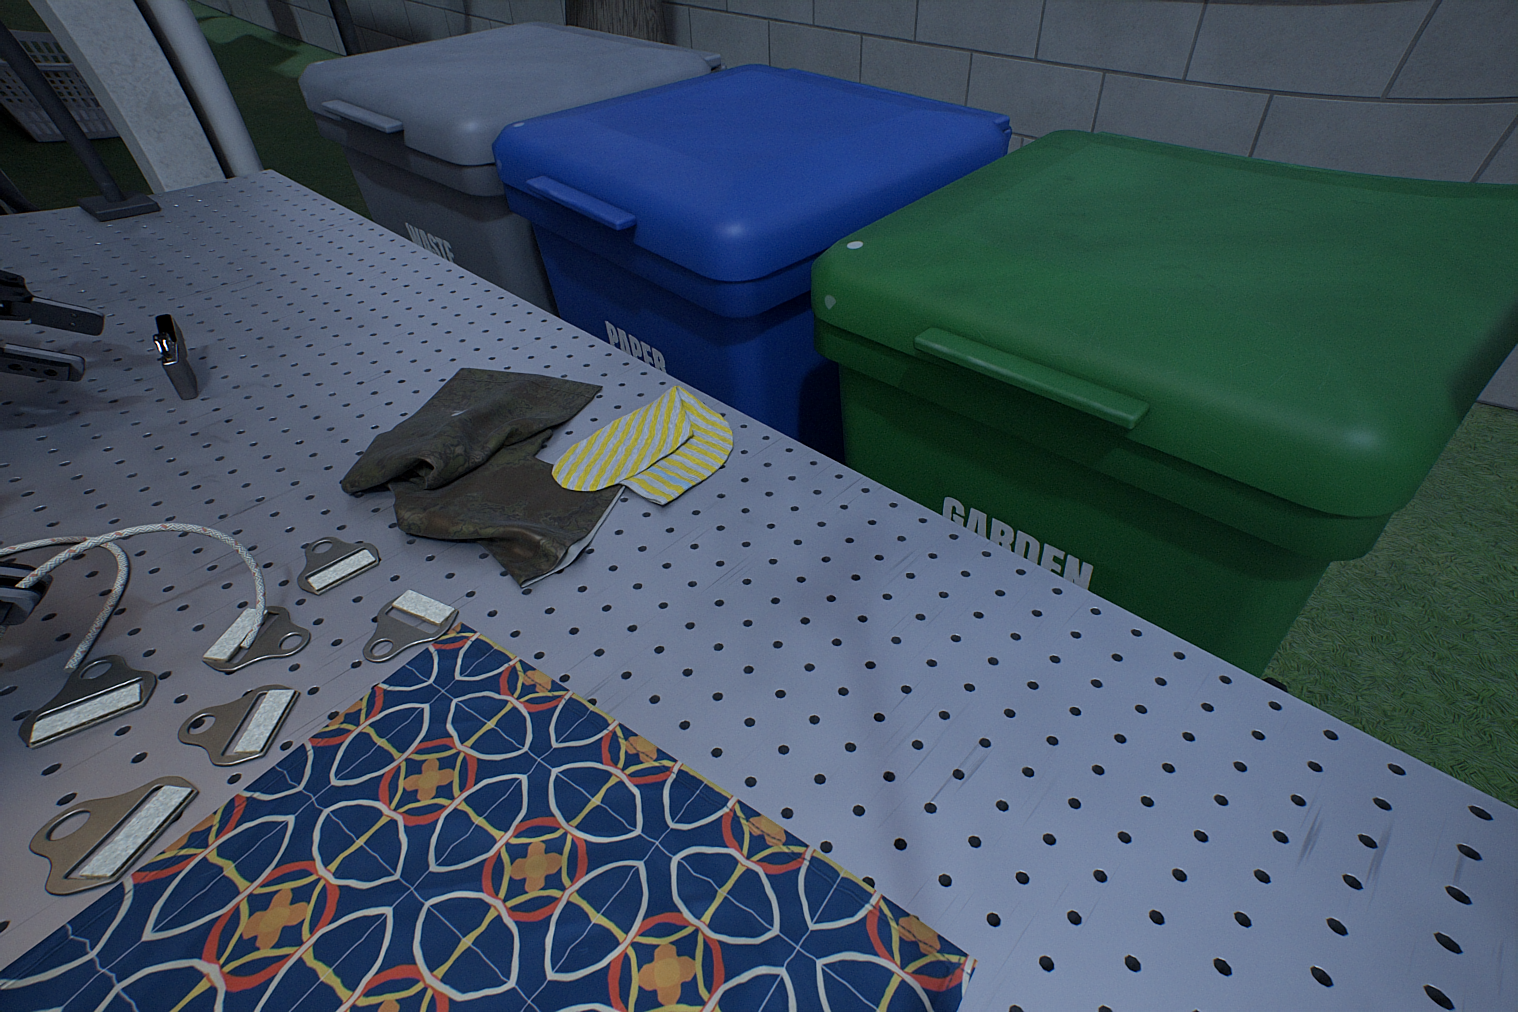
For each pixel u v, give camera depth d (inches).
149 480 26.32
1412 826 16.77
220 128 59.09
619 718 18.91
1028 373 24.87
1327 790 17.24
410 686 19.77
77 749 18.98
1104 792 17.22
